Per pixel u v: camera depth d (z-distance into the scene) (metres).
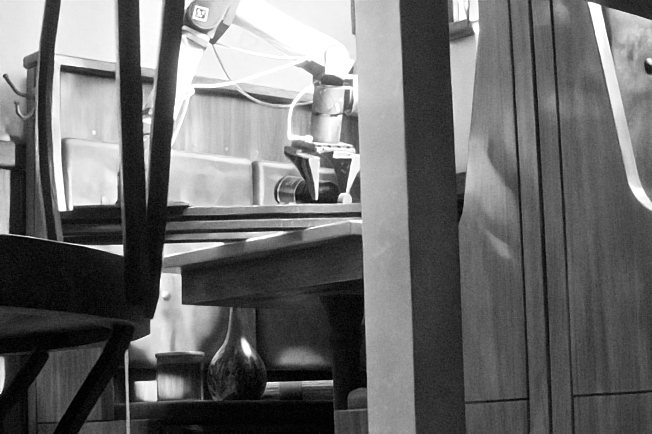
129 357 3.264
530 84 2.158
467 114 3.853
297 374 3.647
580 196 2.078
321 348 3.626
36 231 3.201
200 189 3.439
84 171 3.237
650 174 2.145
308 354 3.598
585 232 2.068
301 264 2.650
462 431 0.853
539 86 2.145
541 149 2.137
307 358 3.594
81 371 3.033
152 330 3.311
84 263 0.496
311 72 2.790
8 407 0.683
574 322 2.074
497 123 2.204
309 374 3.672
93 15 3.453
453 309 0.858
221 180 3.481
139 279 0.498
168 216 2.545
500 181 2.194
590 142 2.069
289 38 2.731
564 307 2.090
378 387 0.854
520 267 2.156
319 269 2.613
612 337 2.022
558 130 2.115
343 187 2.781
